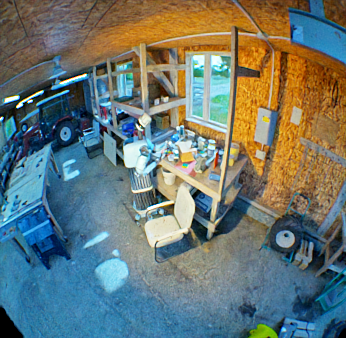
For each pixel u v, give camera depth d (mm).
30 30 264
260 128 1954
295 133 1652
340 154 1119
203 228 2430
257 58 1702
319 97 1212
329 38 194
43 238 1300
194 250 2092
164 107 2544
